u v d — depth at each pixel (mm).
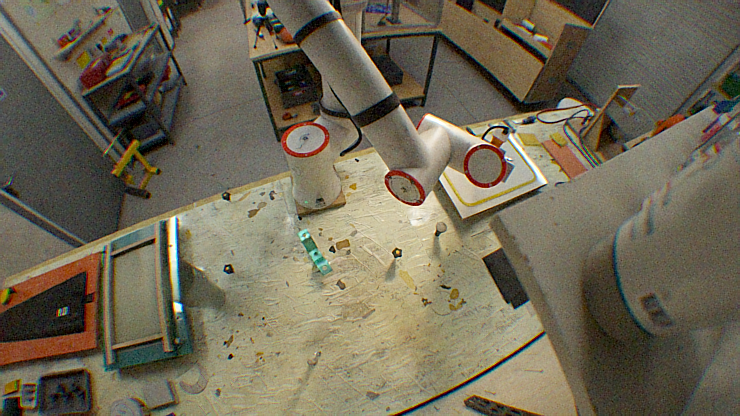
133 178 1933
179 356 513
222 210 771
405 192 448
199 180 1911
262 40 1550
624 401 100
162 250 635
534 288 156
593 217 179
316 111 2049
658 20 1371
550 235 171
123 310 536
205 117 2315
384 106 369
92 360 482
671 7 1188
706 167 66
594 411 102
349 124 656
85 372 439
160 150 2102
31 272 592
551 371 347
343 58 334
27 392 360
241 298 636
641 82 1861
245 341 578
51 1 851
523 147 930
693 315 66
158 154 2076
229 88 2560
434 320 616
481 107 2401
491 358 557
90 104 1372
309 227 747
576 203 186
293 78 2261
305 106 2118
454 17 2642
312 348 579
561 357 134
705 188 63
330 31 315
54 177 1042
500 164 421
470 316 618
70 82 1154
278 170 1955
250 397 505
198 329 582
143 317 535
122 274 591
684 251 70
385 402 513
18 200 710
